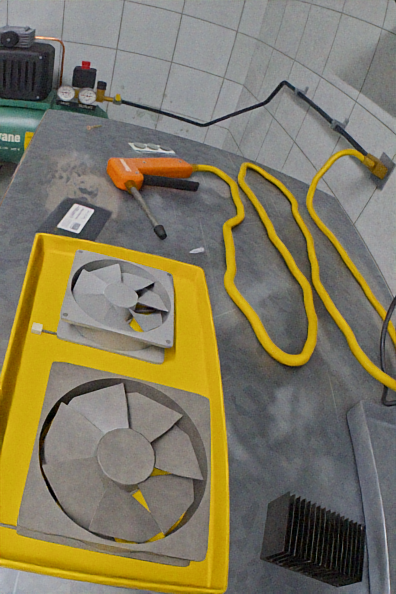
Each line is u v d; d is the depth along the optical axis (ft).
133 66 3.332
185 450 0.844
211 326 1.019
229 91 3.189
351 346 1.028
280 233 1.412
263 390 1.009
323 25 1.294
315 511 0.750
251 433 0.945
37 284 1.151
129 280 1.102
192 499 0.804
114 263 1.106
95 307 1.036
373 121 1.196
